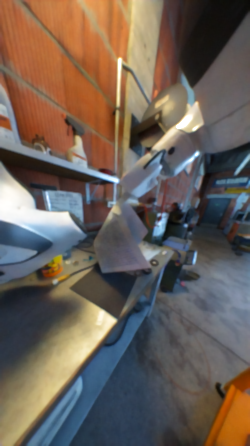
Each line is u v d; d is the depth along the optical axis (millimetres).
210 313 935
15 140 311
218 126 121
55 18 374
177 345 703
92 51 479
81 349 181
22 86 365
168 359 635
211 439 350
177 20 804
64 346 184
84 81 492
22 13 325
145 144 740
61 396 144
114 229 272
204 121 130
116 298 283
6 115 286
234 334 786
